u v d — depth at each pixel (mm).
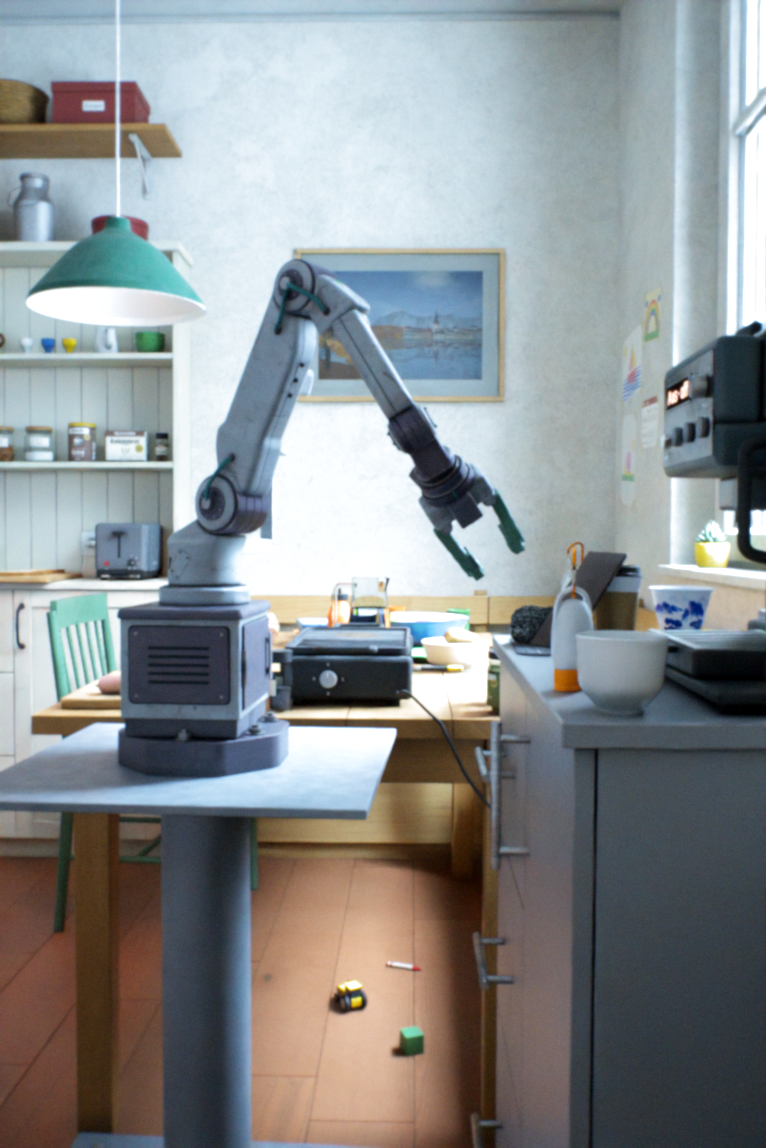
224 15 3650
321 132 3667
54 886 3084
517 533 1338
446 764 1775
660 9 3025
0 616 3306
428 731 1709
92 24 3672
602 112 3642
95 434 3615
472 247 3671
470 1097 1930
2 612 3305
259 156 3676
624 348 3534
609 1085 862
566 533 3702
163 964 1416
